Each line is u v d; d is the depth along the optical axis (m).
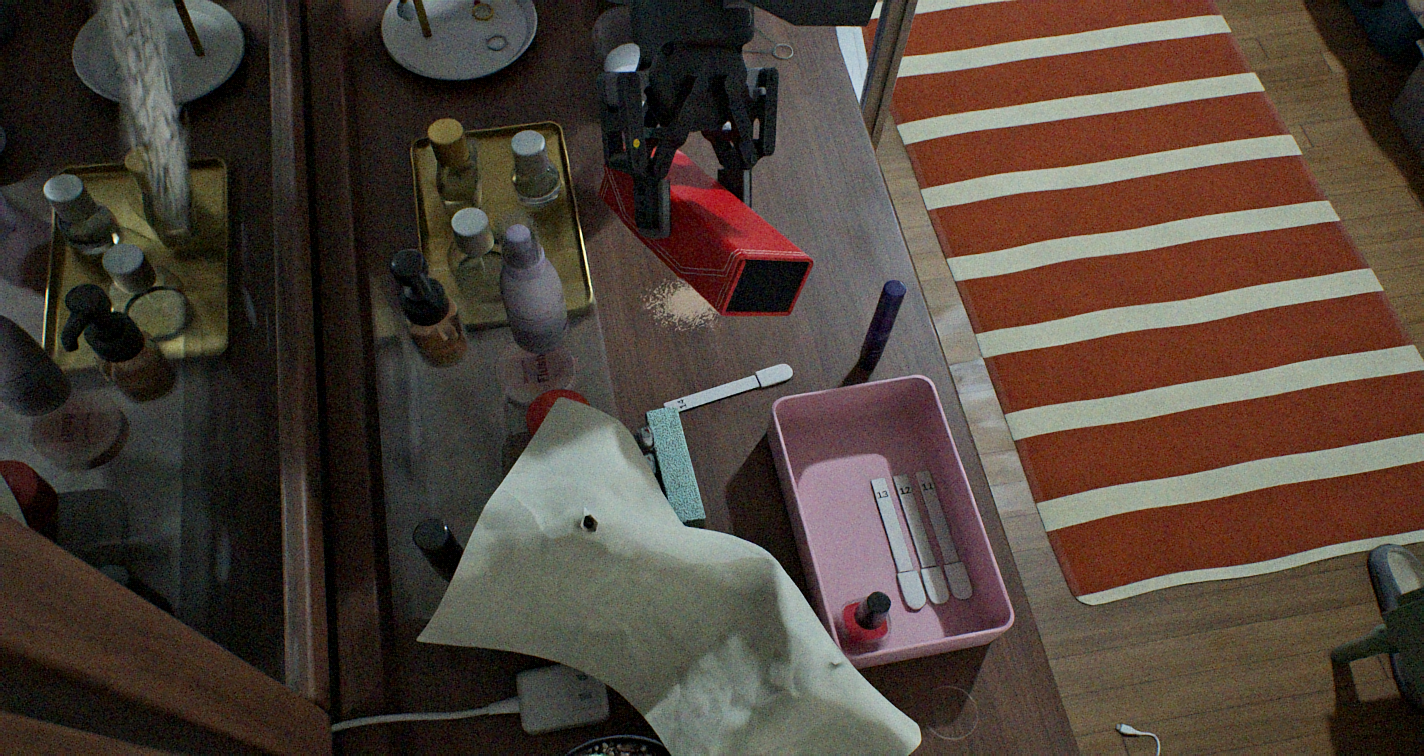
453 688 0.728
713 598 0.631
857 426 0.813
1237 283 1.858
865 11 0.598
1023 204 1.926
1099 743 1.521
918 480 0.792
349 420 0.766
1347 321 1.826
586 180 0.917
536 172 0.859
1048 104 2.030
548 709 0.697
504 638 0.630
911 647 0.694
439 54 0.970
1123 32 2.114
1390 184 1.966
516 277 0.640
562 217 0.895
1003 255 1.877
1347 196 1.952
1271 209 1.929
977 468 0.804
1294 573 1.635
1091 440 1.722
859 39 1.923
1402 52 2.069
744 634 0.629
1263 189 1.948
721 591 0.629
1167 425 1.735
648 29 0.629
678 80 0.641
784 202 0.910
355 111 0.936
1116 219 1.915
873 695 0.587
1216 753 1.517
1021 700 0.729
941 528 0.776
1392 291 1.863
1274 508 1.674
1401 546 1.640
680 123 0.642
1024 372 1.775
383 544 0.752
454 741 0.713
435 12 0.993
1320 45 2.116
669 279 0.874
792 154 0.932
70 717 0.480
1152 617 1.602
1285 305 1.839
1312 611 1.610
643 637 0.643
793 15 0.563
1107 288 1.850
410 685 0.728
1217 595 1.619
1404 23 2.027
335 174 0.862
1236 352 1.797
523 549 0.590
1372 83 2.074
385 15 0.976
